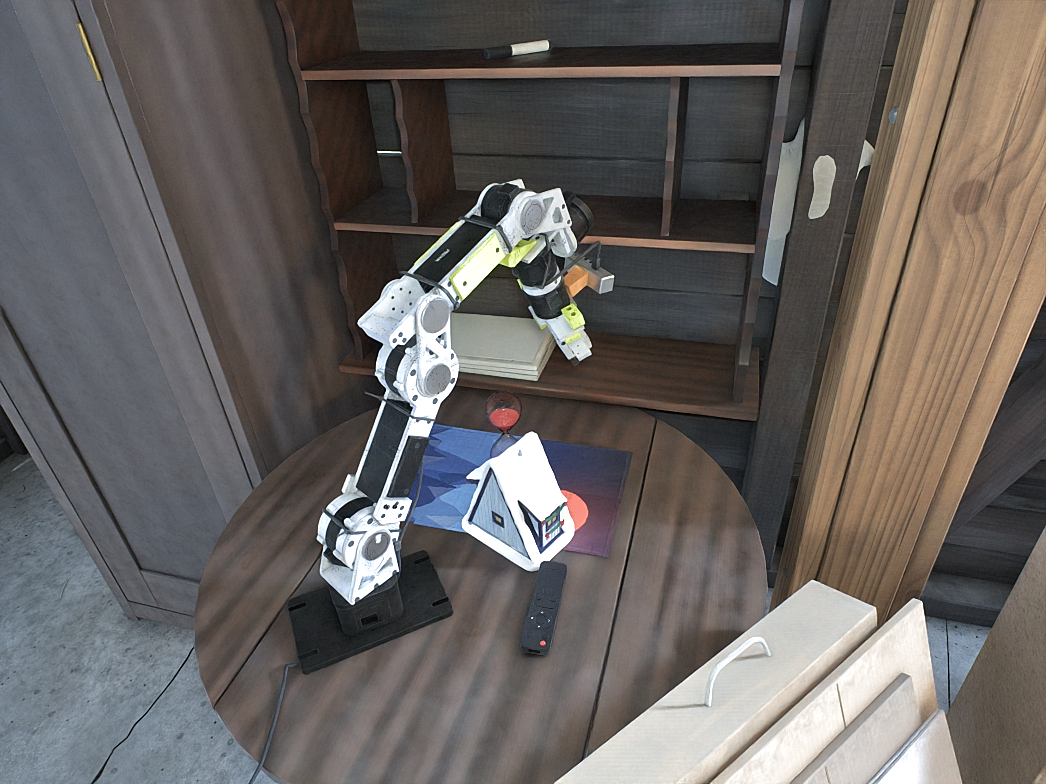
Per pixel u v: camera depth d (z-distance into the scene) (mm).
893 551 1064
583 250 1546
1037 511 1599
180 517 1519
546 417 1315
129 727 1594
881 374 908
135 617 1842
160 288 1134
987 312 827
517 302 1672
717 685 734
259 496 1174
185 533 1550
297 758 784
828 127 1183
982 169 745
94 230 1114
